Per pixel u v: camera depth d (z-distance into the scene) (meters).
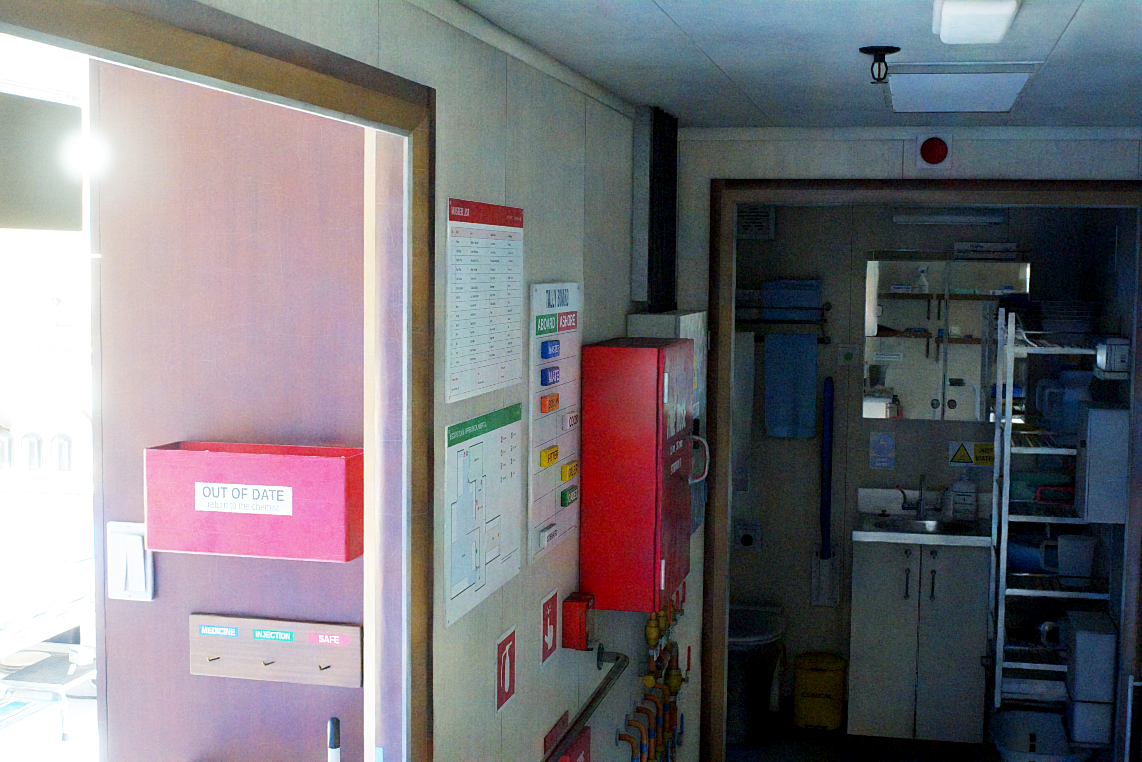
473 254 2.268
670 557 3.158
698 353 3.774
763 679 5.699
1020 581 5.871
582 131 2.997
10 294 6.753
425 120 2.003
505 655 2.523
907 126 3.942
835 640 6.049
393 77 1.873
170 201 2.253
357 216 2.188
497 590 2.472
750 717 5.716
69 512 6.415
